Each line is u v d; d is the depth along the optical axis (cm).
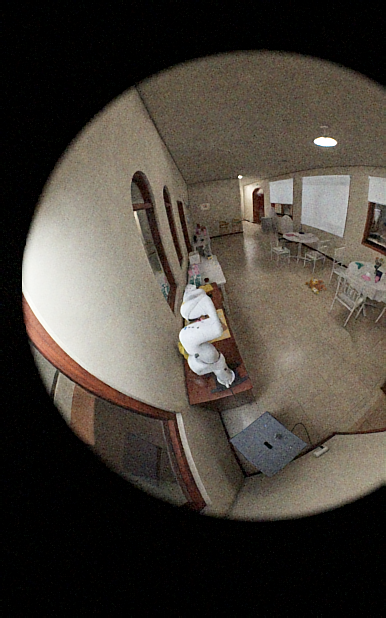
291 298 282.0
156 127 62.9
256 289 312.4
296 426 100.3
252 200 881.7
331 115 65.4
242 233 699.4
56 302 9.5
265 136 147.6
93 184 19.3
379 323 202.4
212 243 621.9
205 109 61.6
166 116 51.8
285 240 604.7
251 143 176.1
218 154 216.6
